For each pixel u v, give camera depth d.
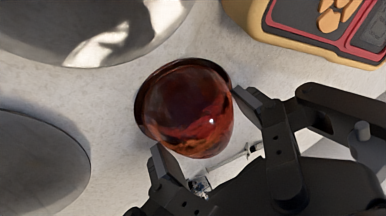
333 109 0.109
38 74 0.116
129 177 0.199
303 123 0.134
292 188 0.084
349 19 0.145
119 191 0.206
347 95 0.111
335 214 0.081
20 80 0.115
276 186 0.088
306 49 0.143
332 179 0.089
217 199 0.108
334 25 0.140
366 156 0.097
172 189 0.124
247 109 0.150
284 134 0.106
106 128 0.155
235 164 0.267
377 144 0.098
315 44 0.144
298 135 0.289
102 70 0.128
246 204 0.099
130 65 0.133
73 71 0.122
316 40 0.143
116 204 0.217
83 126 0.146
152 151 0.157
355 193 0.083
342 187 0.086
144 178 0.209
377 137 0.099
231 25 0.145
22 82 0.115
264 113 0.129
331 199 0.085
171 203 0.110
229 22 0.143
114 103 0.145
